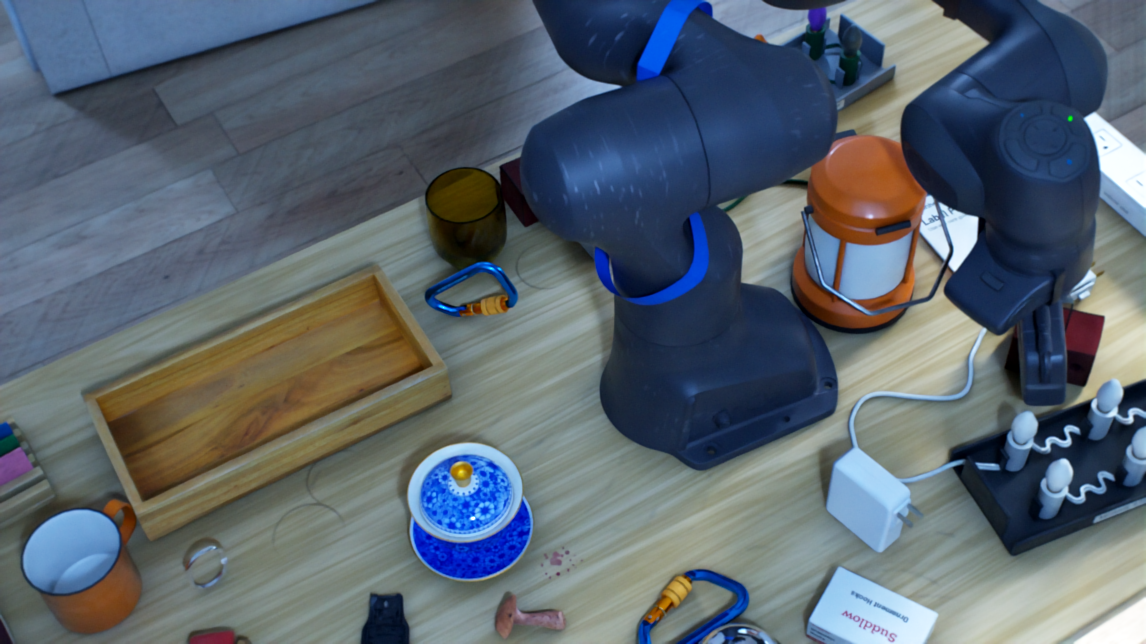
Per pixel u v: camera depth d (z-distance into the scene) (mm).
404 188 2651
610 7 1193
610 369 1415
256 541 1373
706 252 1242
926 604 1304
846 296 1455
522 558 1350
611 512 1375
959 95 1241
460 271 1466
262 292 1553
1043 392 1329
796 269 1497
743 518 1364
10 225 2639
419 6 2945
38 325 2499
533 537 1363
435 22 2914
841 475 1304
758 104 1148
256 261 2562
